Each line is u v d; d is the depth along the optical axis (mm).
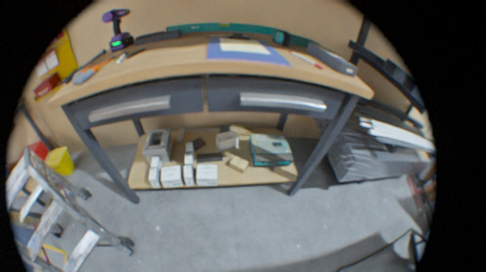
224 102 498
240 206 1116
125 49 529
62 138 1165
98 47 628
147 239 969
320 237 988
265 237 1002
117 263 858
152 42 544
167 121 1259
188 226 1032
